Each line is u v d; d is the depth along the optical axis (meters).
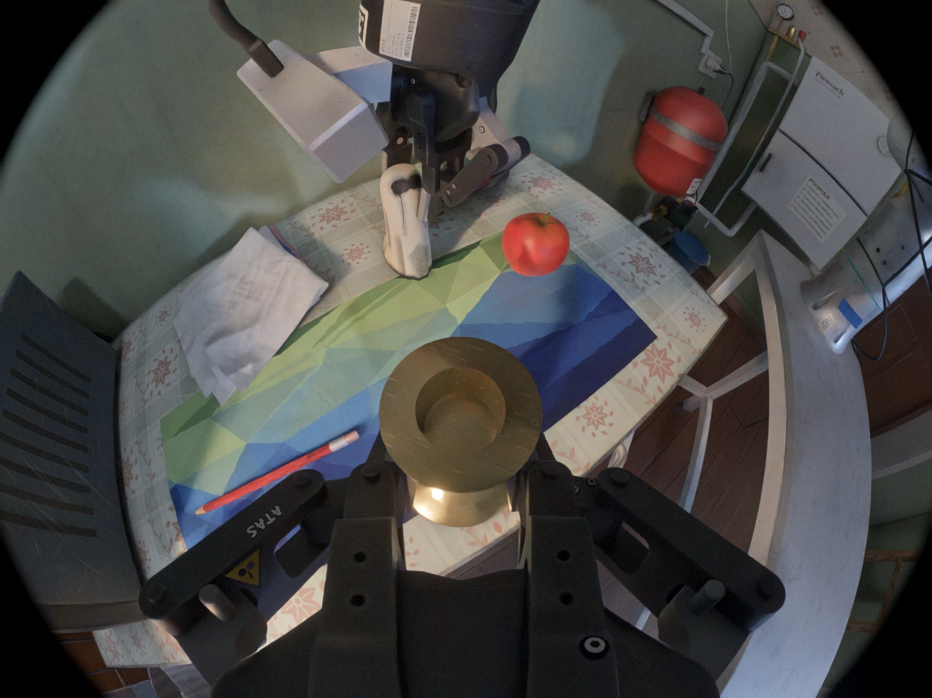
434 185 0.161
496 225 0.314
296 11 0.140
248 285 0.252
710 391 0.787
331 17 0.166
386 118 0.137
